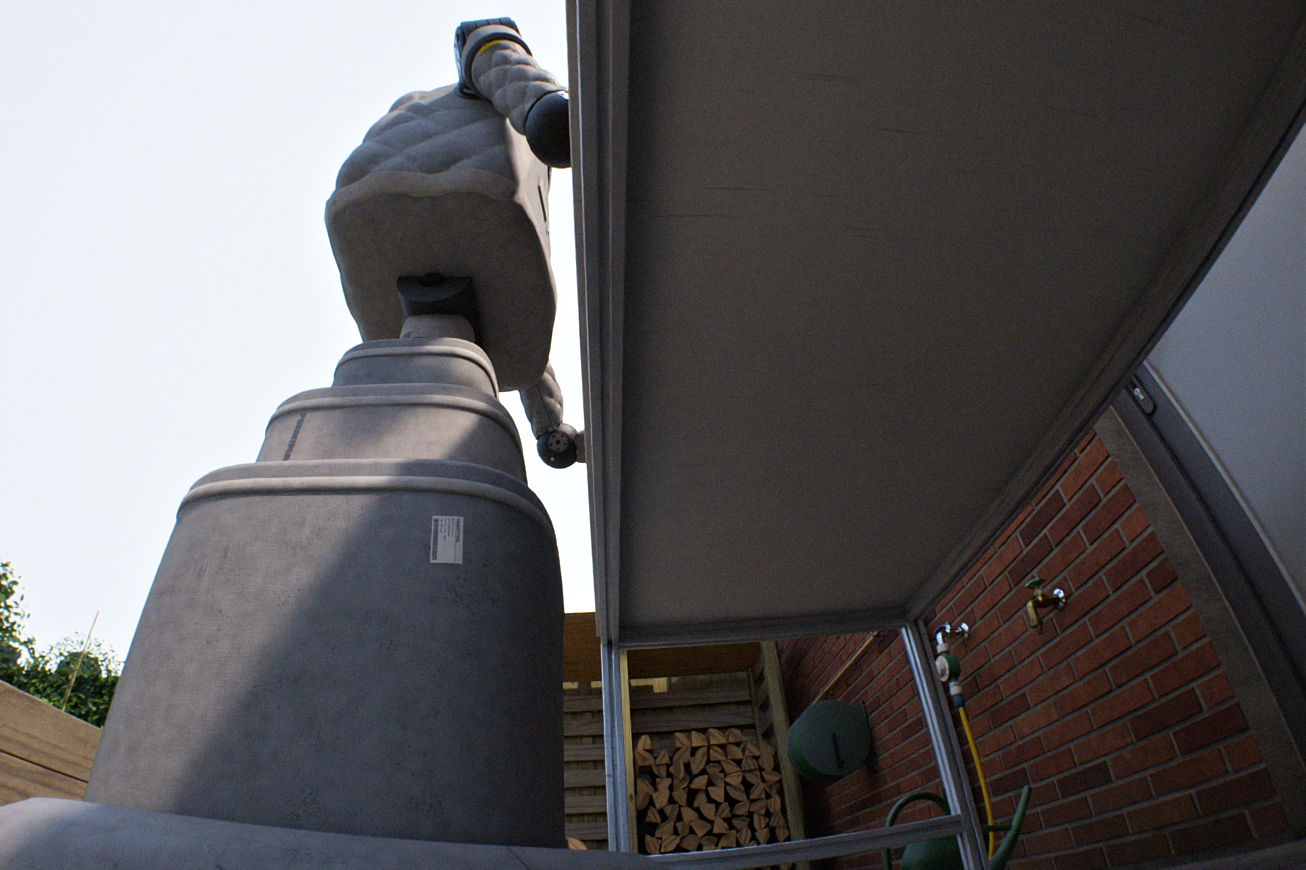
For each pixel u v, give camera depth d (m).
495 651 0.386
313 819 0.295
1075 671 1.281
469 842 0.308
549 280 0.815
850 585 1.279
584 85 0.445
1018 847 1.433
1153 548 1.054
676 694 3.861
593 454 0.812
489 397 0.574
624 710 3.277
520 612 0.419
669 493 0.963
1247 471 0.934
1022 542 1.517
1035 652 1.448
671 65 0.470
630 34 0.448
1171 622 1.002
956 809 1.117
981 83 0.476
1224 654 0.883
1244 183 0.494
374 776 0.315
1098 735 1.183
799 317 0.697
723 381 0.775
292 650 0.356
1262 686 0.837
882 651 2.423
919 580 1.291
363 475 0.443
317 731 0.326
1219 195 0.534
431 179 0.711
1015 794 1.479
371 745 0.325
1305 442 0.804
